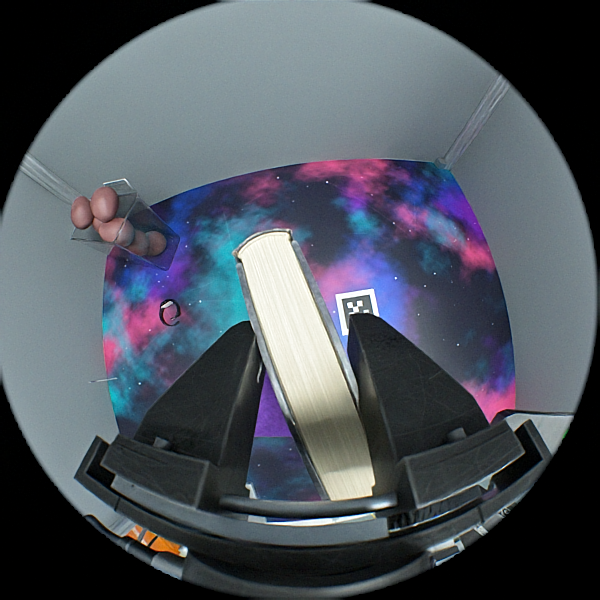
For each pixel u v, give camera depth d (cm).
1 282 10.1
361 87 24.4
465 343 35.1
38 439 10.4
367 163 45.3
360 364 7.6
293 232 41.5
